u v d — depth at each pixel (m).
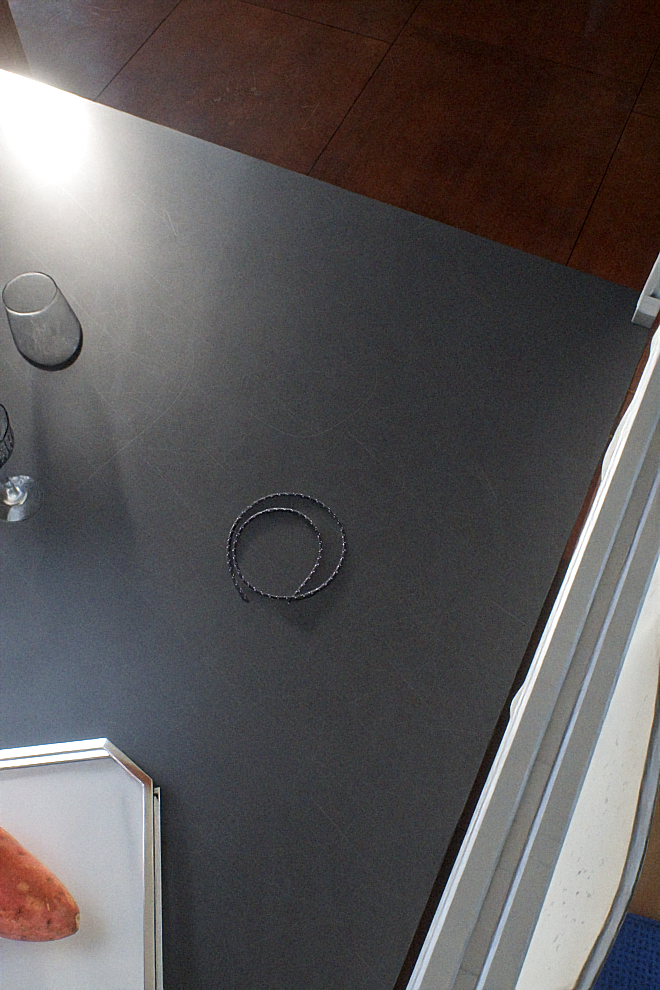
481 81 2.588
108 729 0.918
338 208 1.279
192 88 2.573
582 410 1.110
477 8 2.756
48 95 1.398
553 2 2.771
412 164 2.421
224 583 0.997
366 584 0.997
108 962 0.807
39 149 1.338
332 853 0.861
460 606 0.984
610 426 1.099
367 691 0.938
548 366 1.143
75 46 2.666
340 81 2.588
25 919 0.764
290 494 1.049
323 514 1.039
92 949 0.812
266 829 0.871
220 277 1.216
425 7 2.758
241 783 0.892
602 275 2.228
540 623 1.783
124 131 1.358
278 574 1.003
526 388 1.126
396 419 1.104
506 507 1.044
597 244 2.279
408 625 0.973
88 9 2.753
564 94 2.561
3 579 1.000
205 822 0.874
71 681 0.943
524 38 2.685
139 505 1.045
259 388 1.126
